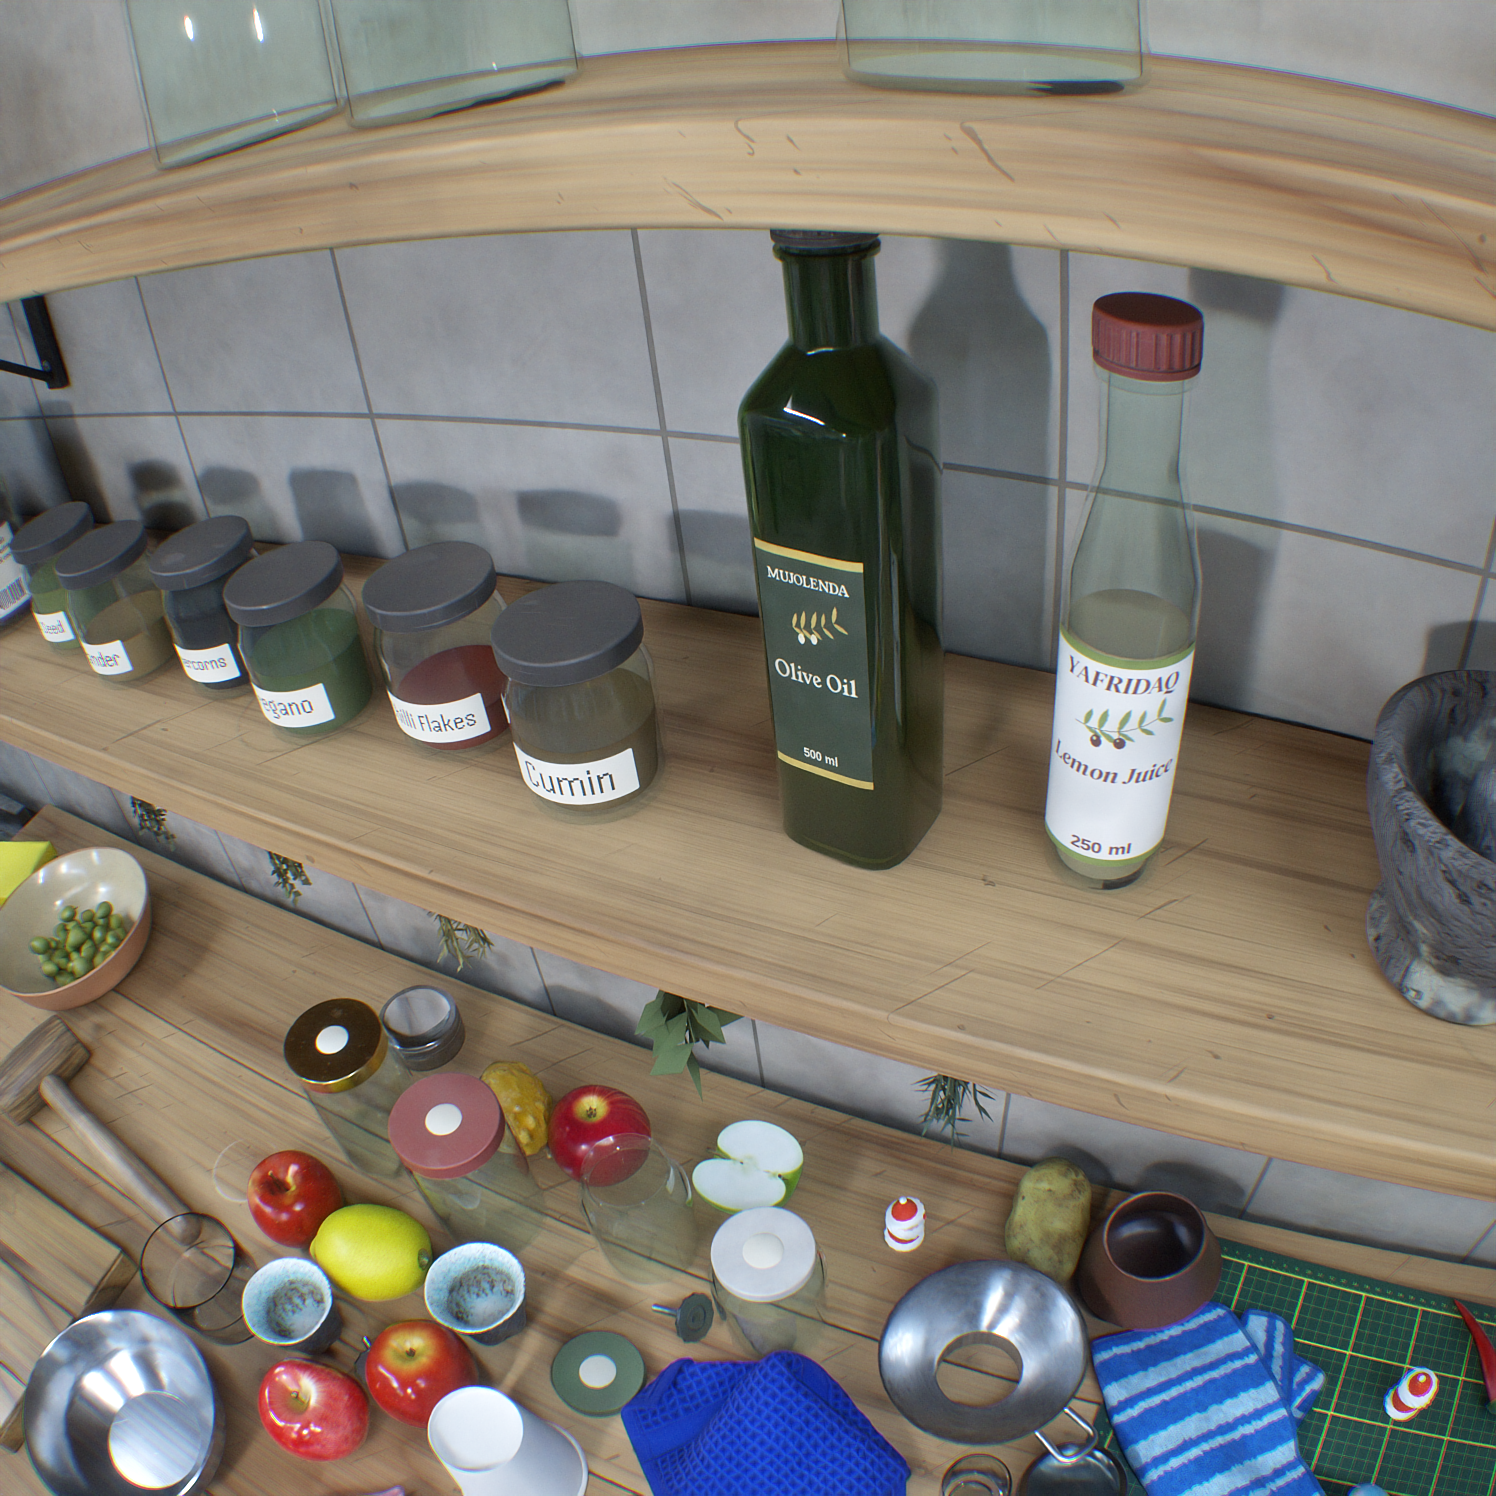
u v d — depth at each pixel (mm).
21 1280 757
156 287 663
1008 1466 646
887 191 230
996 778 505
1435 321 366
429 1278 741
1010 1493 630
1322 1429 612
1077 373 460
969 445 507
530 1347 753
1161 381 315
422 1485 668
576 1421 706
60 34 548
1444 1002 366
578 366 572
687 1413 703
